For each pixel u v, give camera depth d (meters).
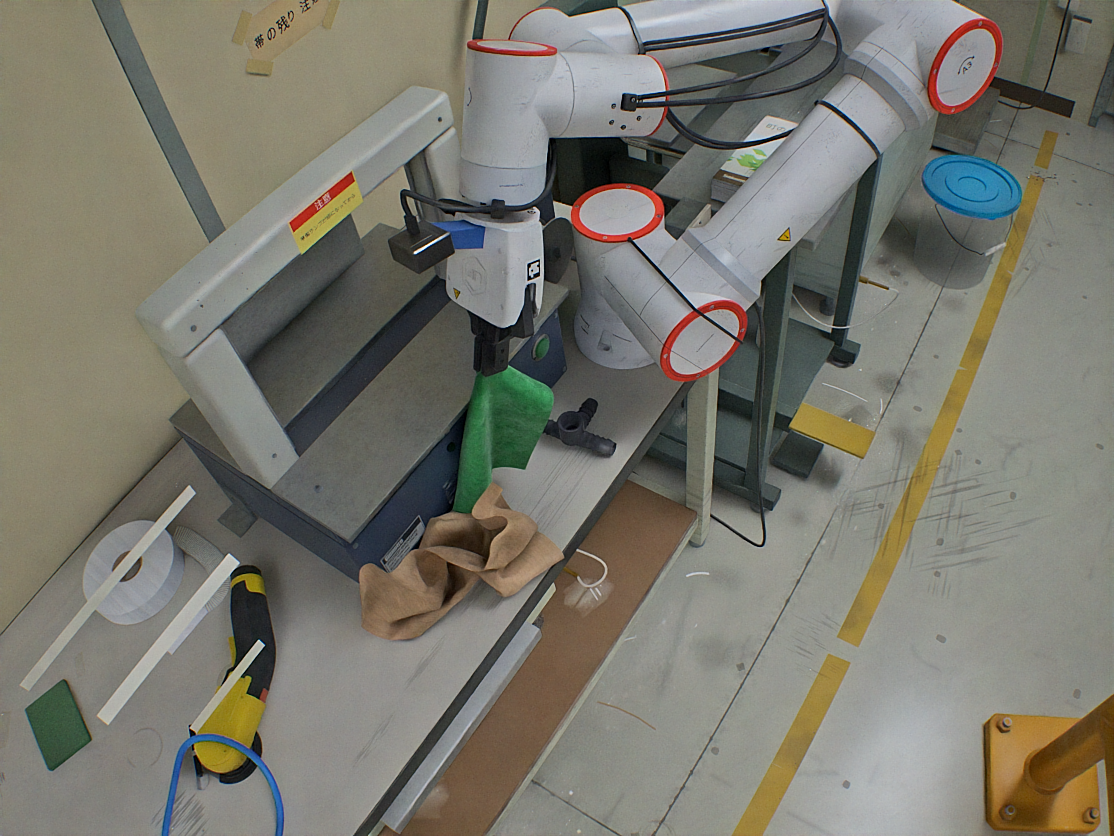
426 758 0.904
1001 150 2.545
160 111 0.887
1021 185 2.419
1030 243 2.245
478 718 0.937
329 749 0.821
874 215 1.972
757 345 1.973
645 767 1.484
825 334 2.009
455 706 0.849
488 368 0.825
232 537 1.003
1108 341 1.983
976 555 1.664
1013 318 2.069
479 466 0.901
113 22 0.780
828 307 2.136
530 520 0.902
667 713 1.545
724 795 1.433
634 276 0.922
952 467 1.808
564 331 1.160
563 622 1.518
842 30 0.851
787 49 1.616
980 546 1.676
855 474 1.829
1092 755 1.138
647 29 0.777
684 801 1.435
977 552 1.668
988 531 1.695
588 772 1.490
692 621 1.658
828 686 1.536
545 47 0.666
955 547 1.683
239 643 0.858
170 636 0.610
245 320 0.922
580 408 1.047
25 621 0.953
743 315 0.906
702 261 0.872
